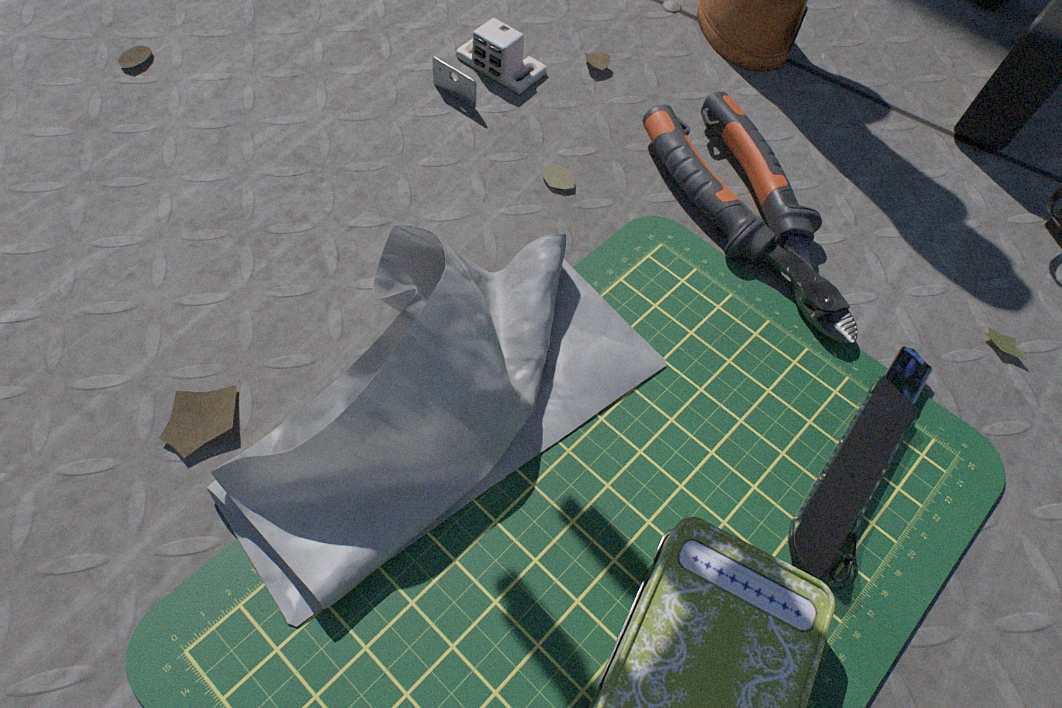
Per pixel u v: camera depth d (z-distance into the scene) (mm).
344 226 448
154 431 370
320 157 476
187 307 409
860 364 419
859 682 329
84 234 430
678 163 468
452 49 542
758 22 527
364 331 409
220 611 325
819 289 430
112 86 495
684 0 595
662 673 299
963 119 514
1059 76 468
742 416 396
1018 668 341
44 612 323
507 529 353
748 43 540
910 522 371
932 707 329
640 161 496
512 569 344
